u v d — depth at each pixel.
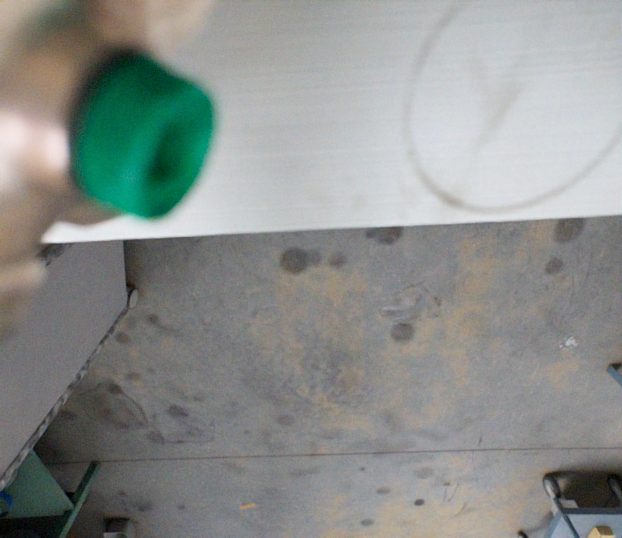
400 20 0.105
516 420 1.594
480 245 1.151
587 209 0.135
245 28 0.106
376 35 0.107
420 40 0.108
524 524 2.058
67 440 1.679
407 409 1.559
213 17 0.105
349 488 1.883
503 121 0.119
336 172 0.128
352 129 0.121
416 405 1.546
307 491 1.899
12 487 1.483
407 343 1.364
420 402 1.536
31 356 0.714
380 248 1.158
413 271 1.201
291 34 0.107
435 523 2.065
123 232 0.141
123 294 1.119
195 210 0.136
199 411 1.571
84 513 2.015
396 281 1.222
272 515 2.028
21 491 1.499
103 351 1.392
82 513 2.015
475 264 1.187
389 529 2.104
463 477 1.826
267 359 1.409
